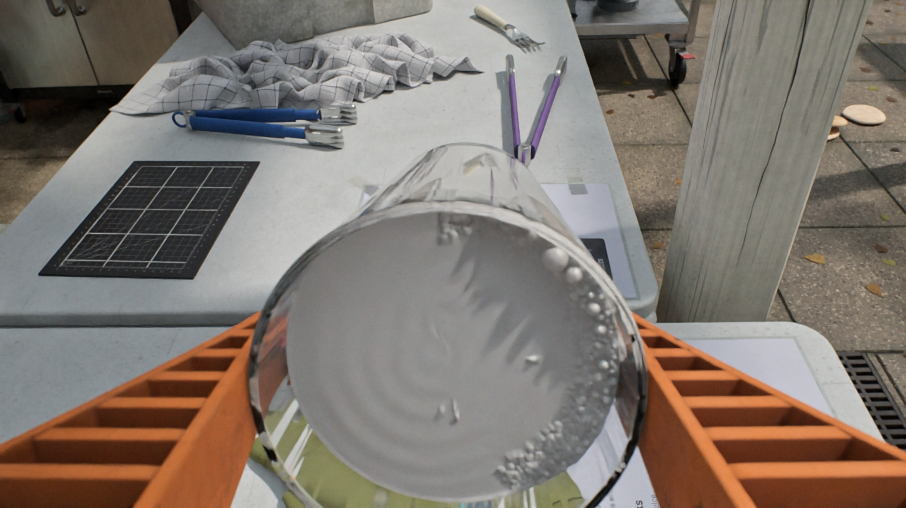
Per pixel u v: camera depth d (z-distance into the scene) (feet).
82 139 8.456
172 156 3.070
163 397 0.338
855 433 0.308
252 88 3.431
